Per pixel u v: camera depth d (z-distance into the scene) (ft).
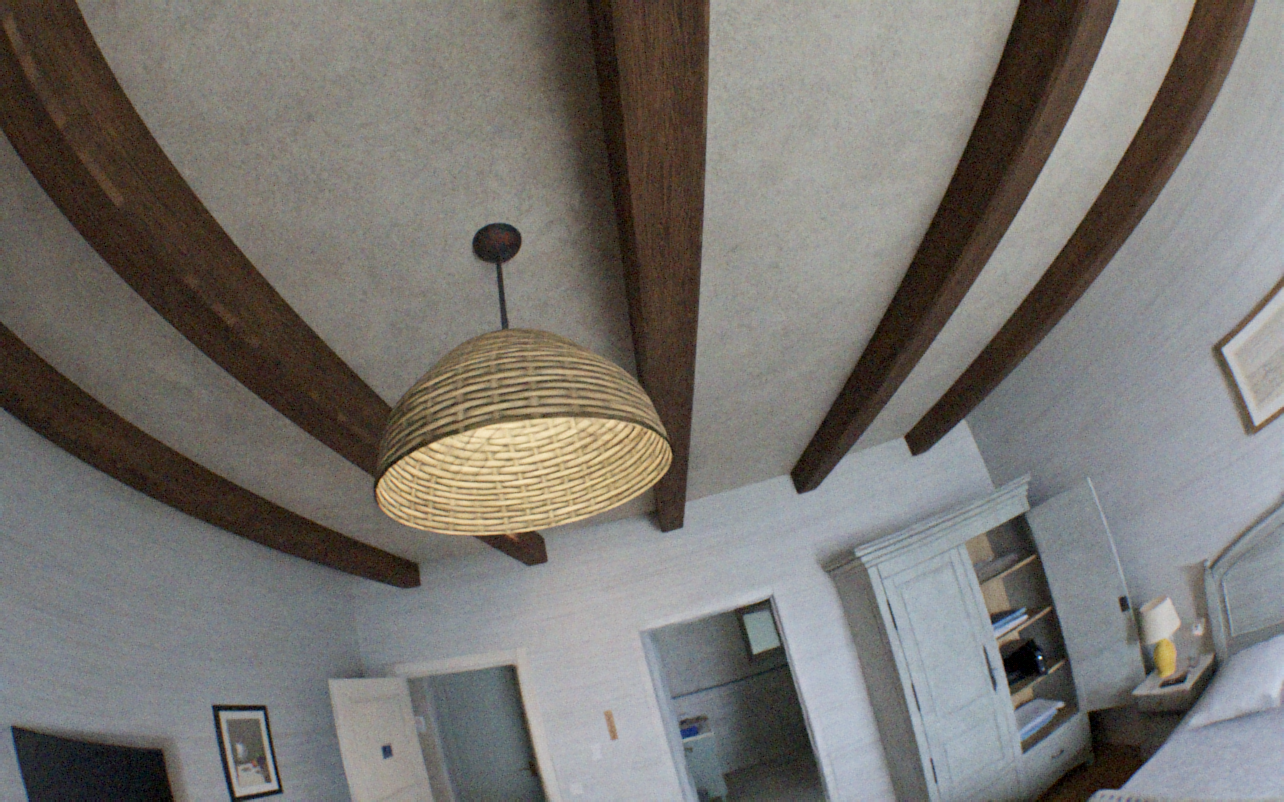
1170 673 4.024
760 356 5.756
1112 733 5.550
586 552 10.373
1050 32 1.871
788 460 9.936
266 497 5.720
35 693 1.444
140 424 3.472
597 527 10.606
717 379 6.002
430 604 9.959
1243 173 2.260
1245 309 2.923
